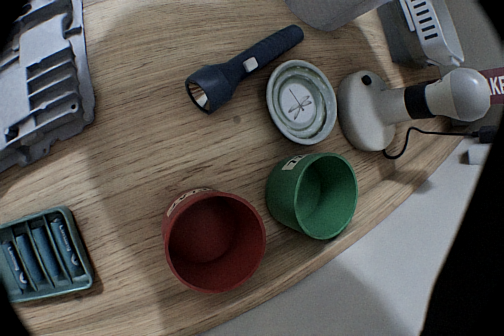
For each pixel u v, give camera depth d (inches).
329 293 7.66
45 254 6.29
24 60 5.59
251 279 8.97
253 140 10.55
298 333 6.27
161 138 8.97
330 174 11.00
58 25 6.11
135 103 8.50
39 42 5.82
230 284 7.70
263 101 10.73
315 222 10.86
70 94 6.34
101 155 7.99
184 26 9.16
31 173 6.65
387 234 9.74
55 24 6.04
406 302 5.64
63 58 6.41
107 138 8.08
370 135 12.00
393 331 4.86
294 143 11.41
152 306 8.41
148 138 8.76
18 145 5.93
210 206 9.64
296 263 9.15
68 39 6.81
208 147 9.75
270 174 10.65
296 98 11.05
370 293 6.80
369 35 14.12
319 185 11.86
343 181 10.44
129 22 8.15
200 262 9.45
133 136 8.51
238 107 10.25
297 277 8.77
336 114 11.33
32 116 5.82
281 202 9.38
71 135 7.19
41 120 6.19
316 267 9.14
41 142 6.62
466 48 15.63
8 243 5.57
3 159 5.76
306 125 11.25
